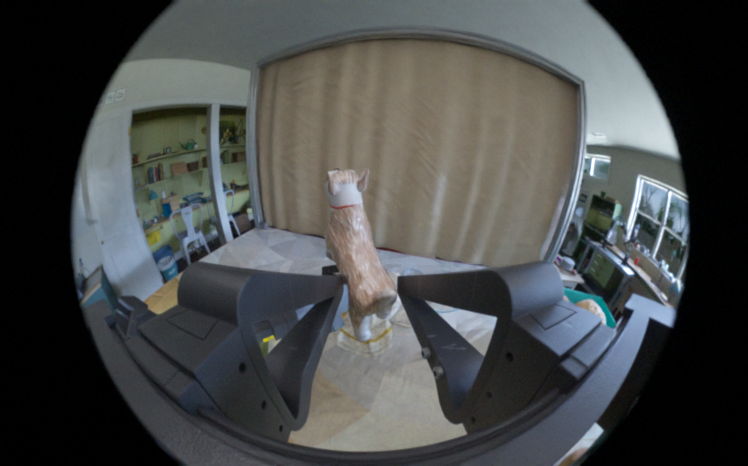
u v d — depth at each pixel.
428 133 0.587
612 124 0.743
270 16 0.569
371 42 0.470
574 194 0.462
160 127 0.931
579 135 0.366
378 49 0.486
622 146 0.912
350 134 0.658
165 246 1.383
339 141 0.671
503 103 0.463
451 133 0.568
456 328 0.432
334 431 0.186
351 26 0.941
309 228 0.887
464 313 0.482
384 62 0.508
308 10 0.630
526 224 0.624
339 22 0.864
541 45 0.539
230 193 2.248
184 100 0.800
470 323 0.445
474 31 0.774
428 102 0.542
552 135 0.448
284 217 0.898
